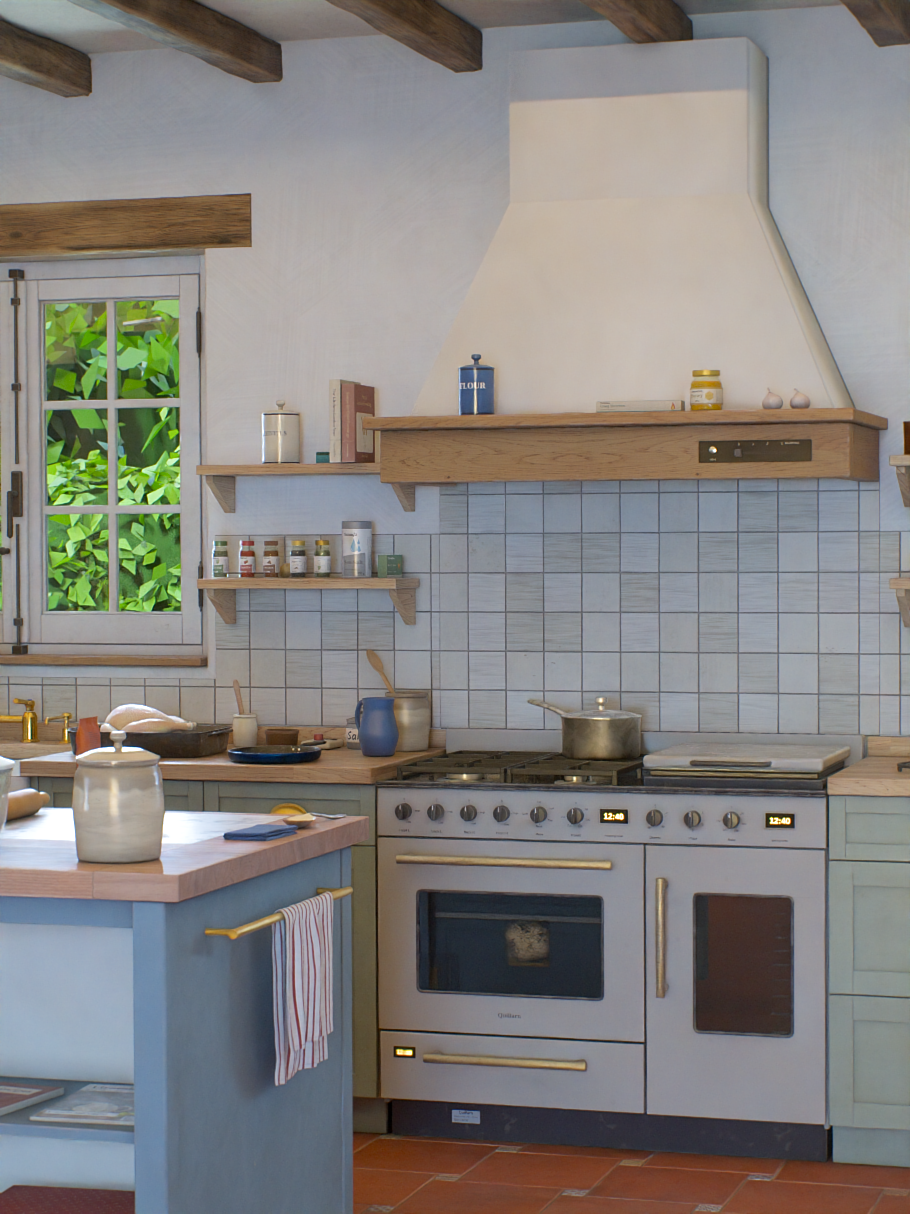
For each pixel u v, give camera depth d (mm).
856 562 6775
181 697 7333
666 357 6518
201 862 4487
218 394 7289
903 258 6732
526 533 7036
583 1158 6331
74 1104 4588
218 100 7267
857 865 6170
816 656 6811
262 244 7240
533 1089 6408
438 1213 5819
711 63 6560
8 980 4864
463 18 6909
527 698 7041
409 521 7136
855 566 6776
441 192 7087
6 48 6881
